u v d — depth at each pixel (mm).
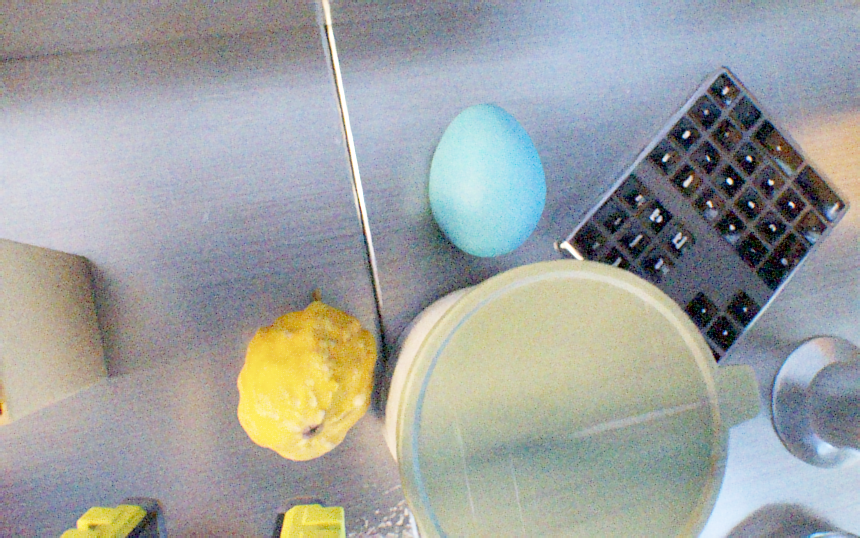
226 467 352
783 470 415
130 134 352
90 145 348
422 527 255
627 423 275
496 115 343
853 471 424
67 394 278
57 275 292
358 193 375
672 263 394
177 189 355
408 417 256
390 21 382
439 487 259
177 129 357
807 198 415
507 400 266
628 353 276
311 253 367
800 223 412
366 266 373
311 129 370
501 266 387
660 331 280
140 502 203
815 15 436
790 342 420
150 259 351
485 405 264
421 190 380
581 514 269
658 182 397
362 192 374
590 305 274
